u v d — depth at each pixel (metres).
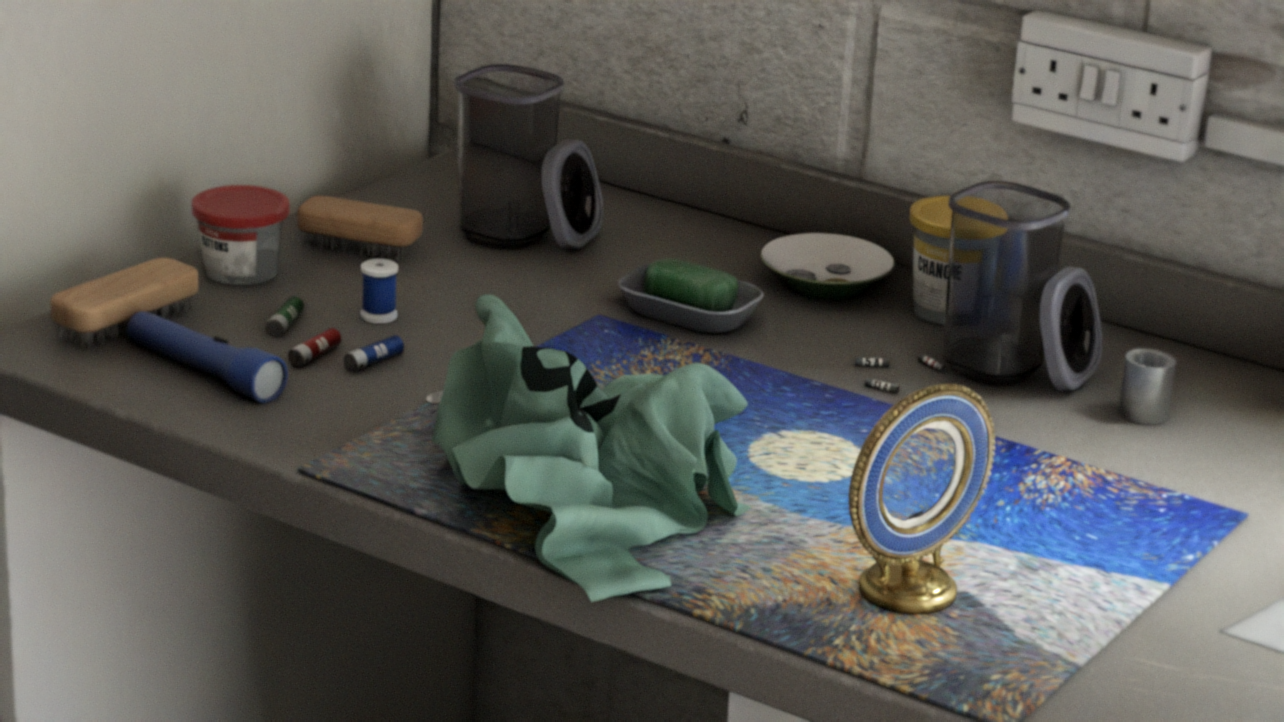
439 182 2.376
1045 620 1.689
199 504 2.255
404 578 2.541
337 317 2.086
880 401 1.983
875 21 2.216
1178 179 2.103
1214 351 2.108
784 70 2.278
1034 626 1.681
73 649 2.169
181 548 2.250
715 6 2.297
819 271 2.203
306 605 2.421
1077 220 2.164
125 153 2.174
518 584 1.741
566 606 1.723
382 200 2.327
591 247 2.249
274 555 2.361
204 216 2.110
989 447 1.705
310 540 2.400
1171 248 2.124
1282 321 2.067
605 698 2.616
